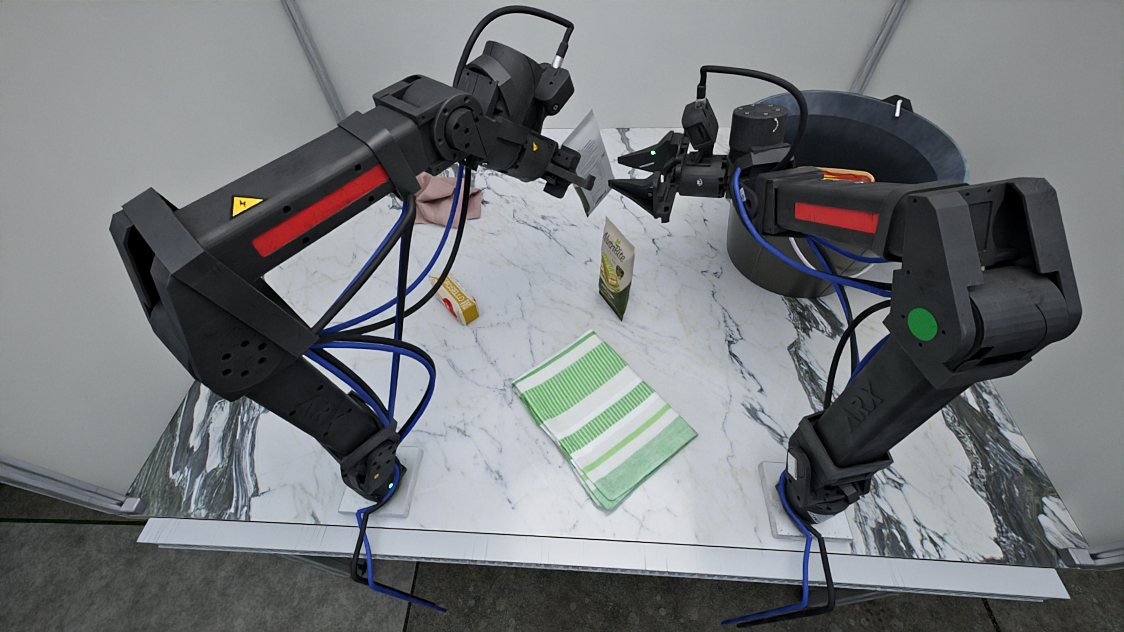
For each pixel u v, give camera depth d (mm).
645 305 821
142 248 324
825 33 970
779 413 687
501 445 676
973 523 588
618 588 1205
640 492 627
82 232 595
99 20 612
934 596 1168
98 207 613
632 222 954
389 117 381
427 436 689
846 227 408
